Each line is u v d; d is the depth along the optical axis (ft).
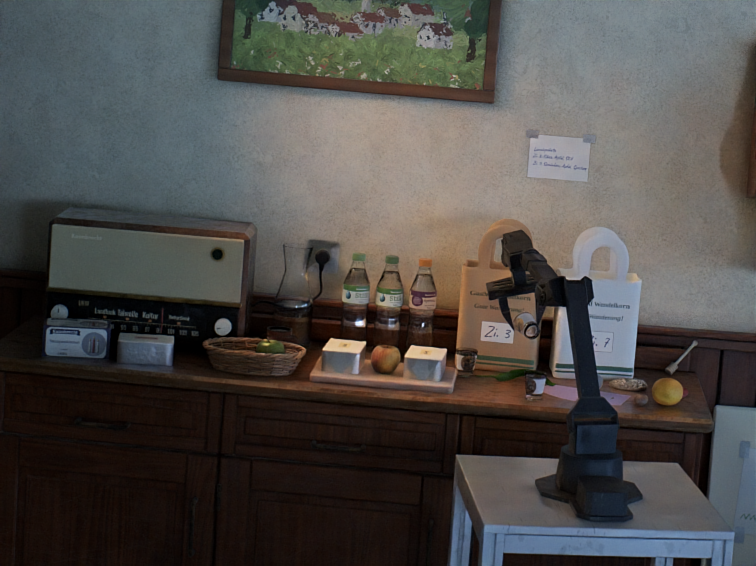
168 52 14.800
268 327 14.013
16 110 14.817
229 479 13.220
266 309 14.787
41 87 14.810
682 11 14.796
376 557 13.255
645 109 14.828
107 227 13.832
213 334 13.860
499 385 13.721
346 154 14.837
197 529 13.235
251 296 14.385
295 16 14.750
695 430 13.160
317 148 14.834
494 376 13.842
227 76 14.750
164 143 14.830
